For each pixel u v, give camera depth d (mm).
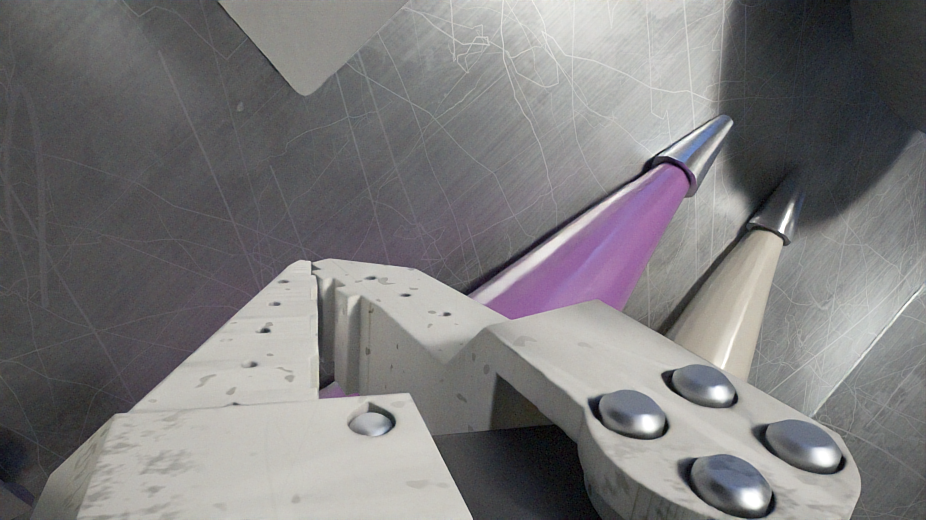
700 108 290
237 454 53
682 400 59
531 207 261
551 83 243
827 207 377
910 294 484
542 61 237
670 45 267
